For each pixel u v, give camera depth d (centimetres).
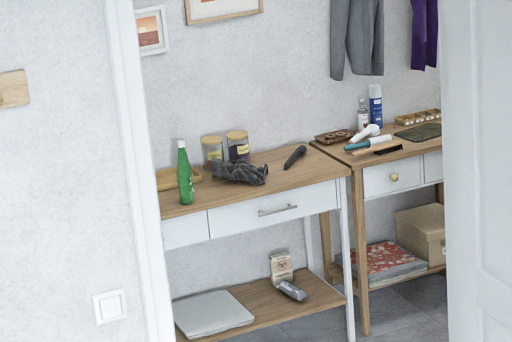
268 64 469.6
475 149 296.7
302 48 474.0
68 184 266.4
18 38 252.1
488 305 306.7
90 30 258.4
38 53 254.9
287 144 483.7
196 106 461.3
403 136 479.6
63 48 257.0
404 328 484.0
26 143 259.5
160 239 279.0
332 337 482.2
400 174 463.8
